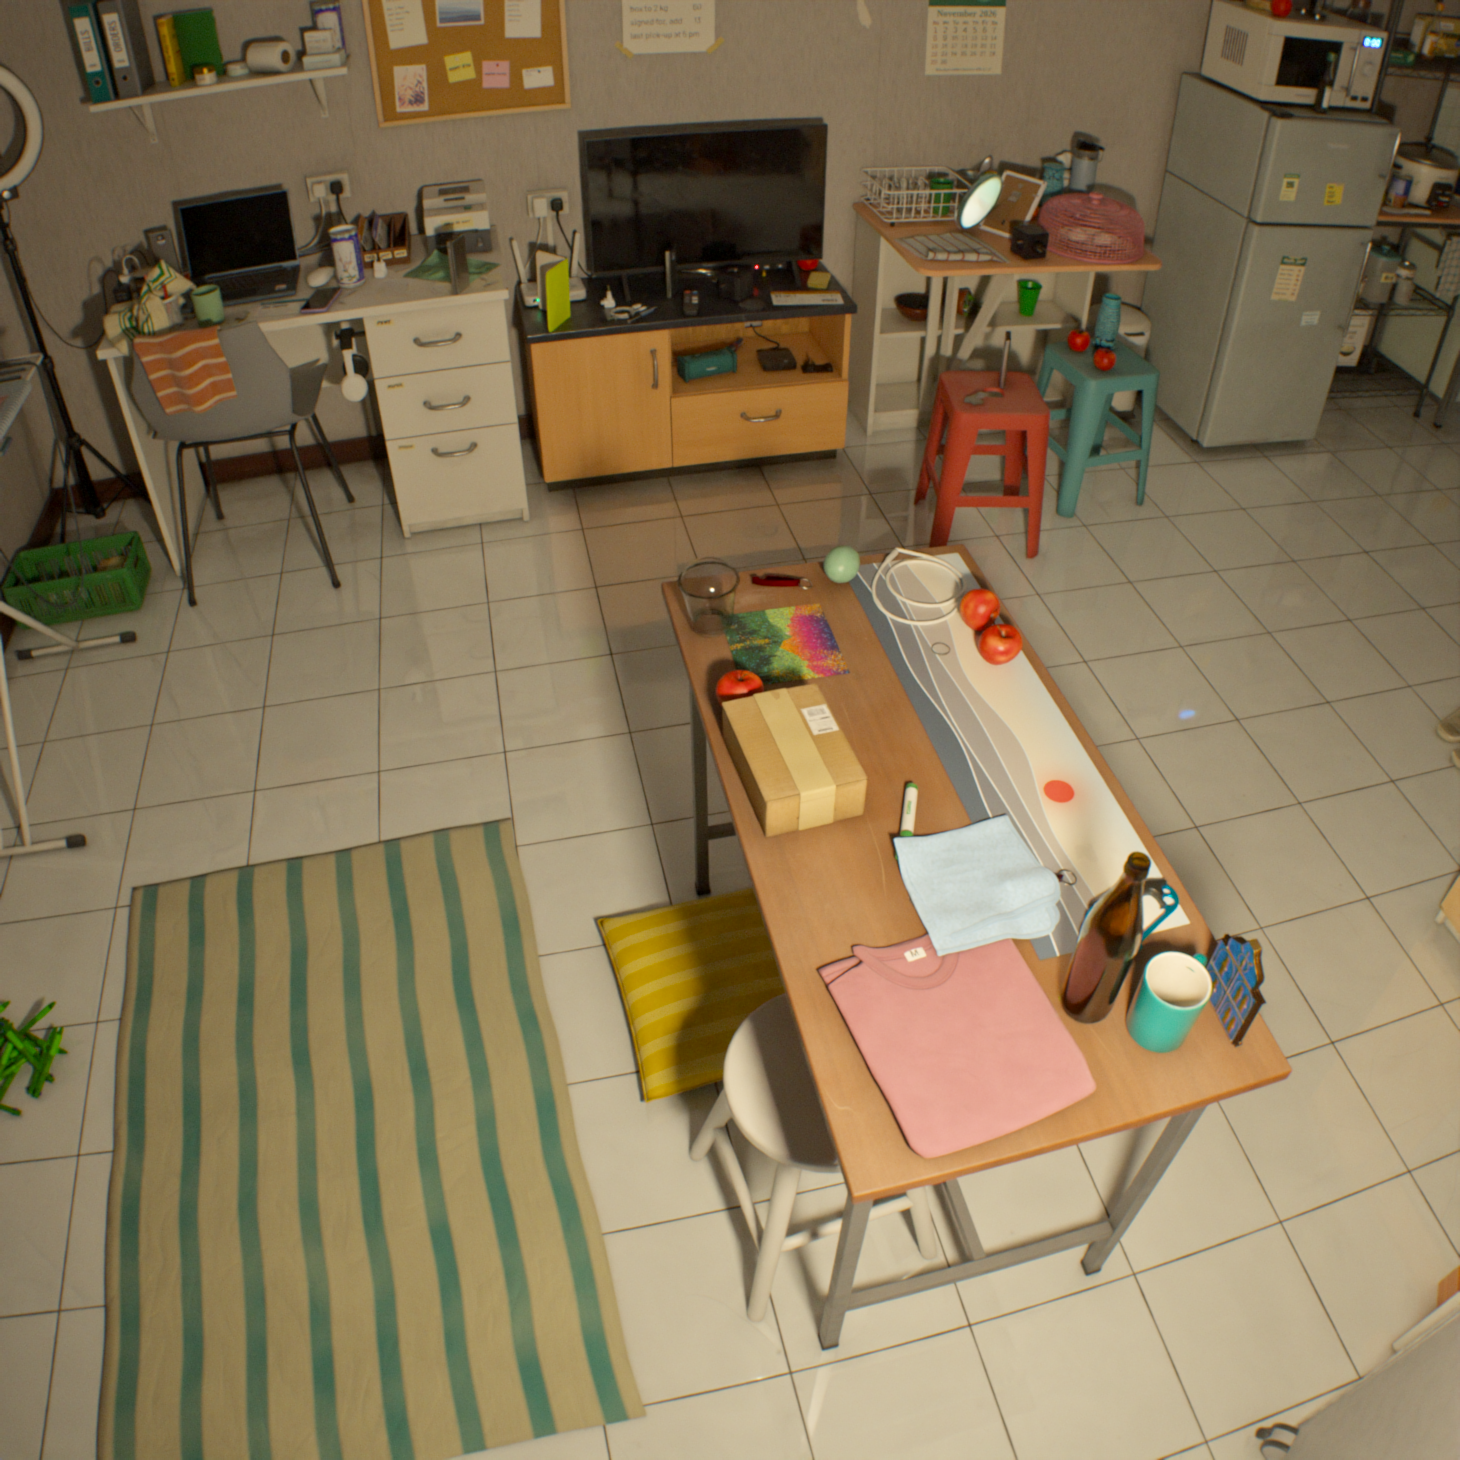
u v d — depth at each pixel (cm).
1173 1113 121.1
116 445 344.3
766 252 338.7
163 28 259.7
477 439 317.3
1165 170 364.8
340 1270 174.9
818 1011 130.9
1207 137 333.8
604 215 319.7
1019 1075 122.8
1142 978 123.5
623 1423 158.6
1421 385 404.2
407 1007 214.7
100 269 307.0
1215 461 375.5
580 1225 182.5
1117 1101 121.3
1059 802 155.3
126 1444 150.4
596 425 337.4
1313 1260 174.5
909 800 153.6
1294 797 257.2
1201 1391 159.5
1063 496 342.3
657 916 222.8
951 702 170.6
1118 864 146.9
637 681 287.0
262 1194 184.3
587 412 333.9
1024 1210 184.8
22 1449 149.0
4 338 311.3
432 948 225.3
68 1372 158.4
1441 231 353.8
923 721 167.5
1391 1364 125.1
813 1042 127.7
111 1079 199.8
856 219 355.8
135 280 279.0
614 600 312.1
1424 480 372.9
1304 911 231.8
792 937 138.8
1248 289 335.4
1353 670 292.5
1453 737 269.6
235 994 215.3
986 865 146.6
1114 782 158.4
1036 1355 165.7
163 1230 177.6
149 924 226.9
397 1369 163.0
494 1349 166.3
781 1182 152.9
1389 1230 177.4
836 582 193.2
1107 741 271.5
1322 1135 192.4
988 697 171.5
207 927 227.3
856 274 363.4
